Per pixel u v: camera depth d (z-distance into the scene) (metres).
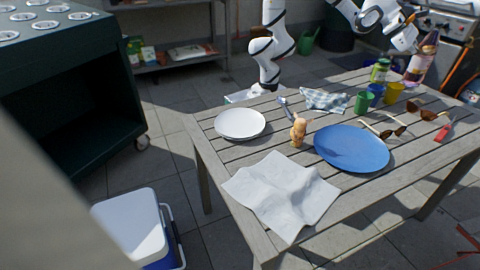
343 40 3.576
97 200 1.686
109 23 1.393
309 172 0.841
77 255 0.205
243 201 0.781
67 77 1.799
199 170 1.317
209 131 1.063
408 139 1.012
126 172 1.880
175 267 1.164
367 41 3.820
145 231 1.055
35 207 0.165
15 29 1.154
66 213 0.189
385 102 1.215
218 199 1.684
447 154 0.943
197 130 1.069
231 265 1.351
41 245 0.173
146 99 2.699
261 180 0.835
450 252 1.396
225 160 0.928
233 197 0.795
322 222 0.728
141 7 2.352
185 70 3.256
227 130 1.043
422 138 1.016
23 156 0.153
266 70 1.391
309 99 1.207
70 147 1.683
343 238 1.464
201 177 1.357
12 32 1.119
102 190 1.752
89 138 1.756
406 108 1.167
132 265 0.281
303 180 0.819
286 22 3.747
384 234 1.481
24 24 1.204
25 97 1.608
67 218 0.190
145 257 0.981
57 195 0.179
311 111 1.174
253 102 1.240
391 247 1.421
